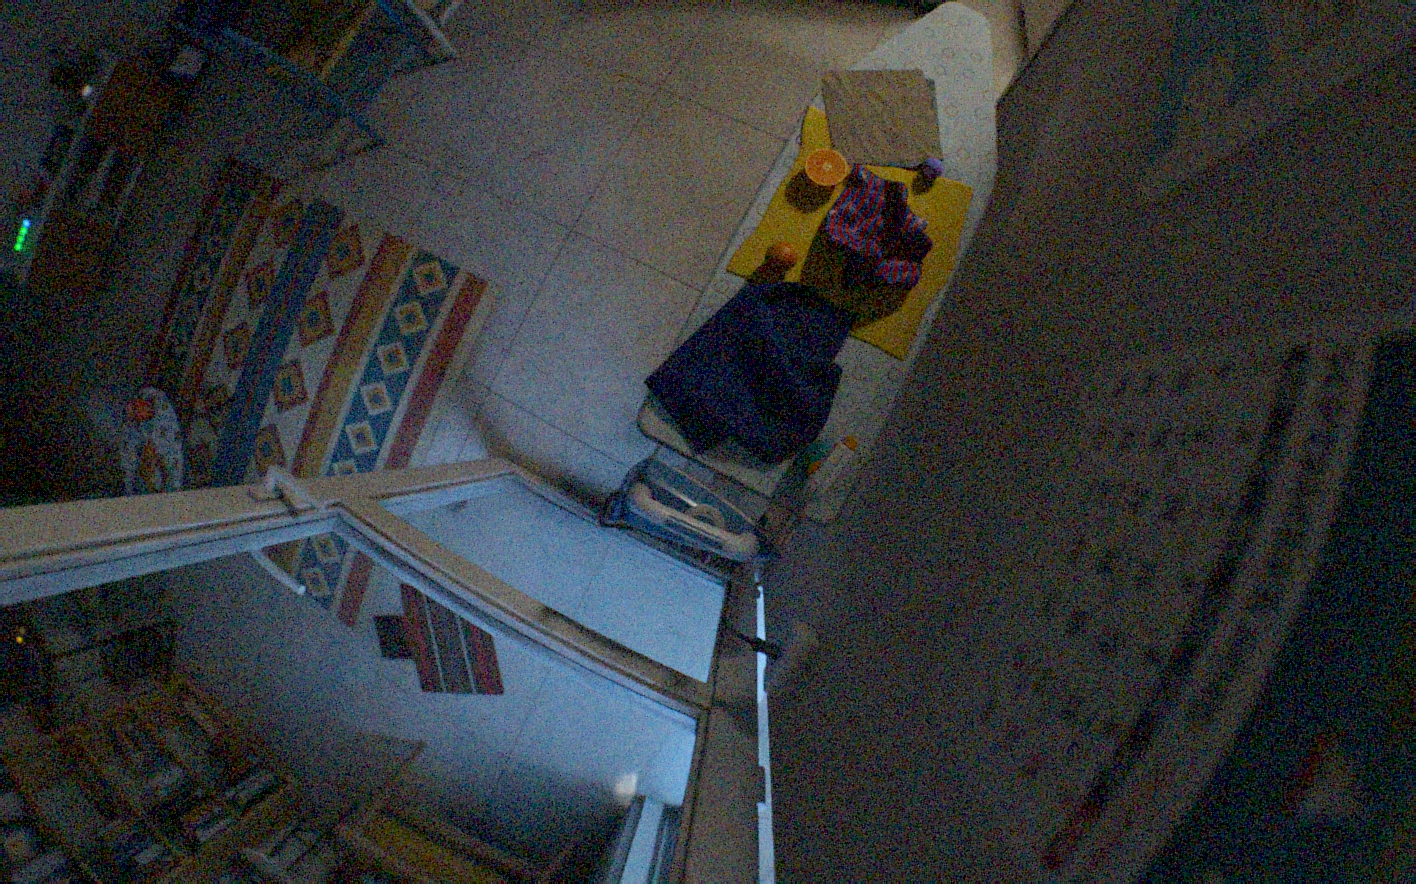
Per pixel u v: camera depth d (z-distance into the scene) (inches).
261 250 70.08
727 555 30.65
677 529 30.04
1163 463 10.70
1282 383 7.90
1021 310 25.04
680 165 70.27
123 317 70.10
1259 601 6.60
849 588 30.49
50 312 70.36
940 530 22.42
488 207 70.19
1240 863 4.33
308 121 70.95
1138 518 10.74
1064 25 41.18
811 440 34.91
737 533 32.79
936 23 36.26
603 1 71.25
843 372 35.40
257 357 69.50
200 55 68.67
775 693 29.71
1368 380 5.83
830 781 18.82
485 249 69.99
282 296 69.79
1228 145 12.06
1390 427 5.17
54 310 70.36
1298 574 6.05
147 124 63.20
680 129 70.44
